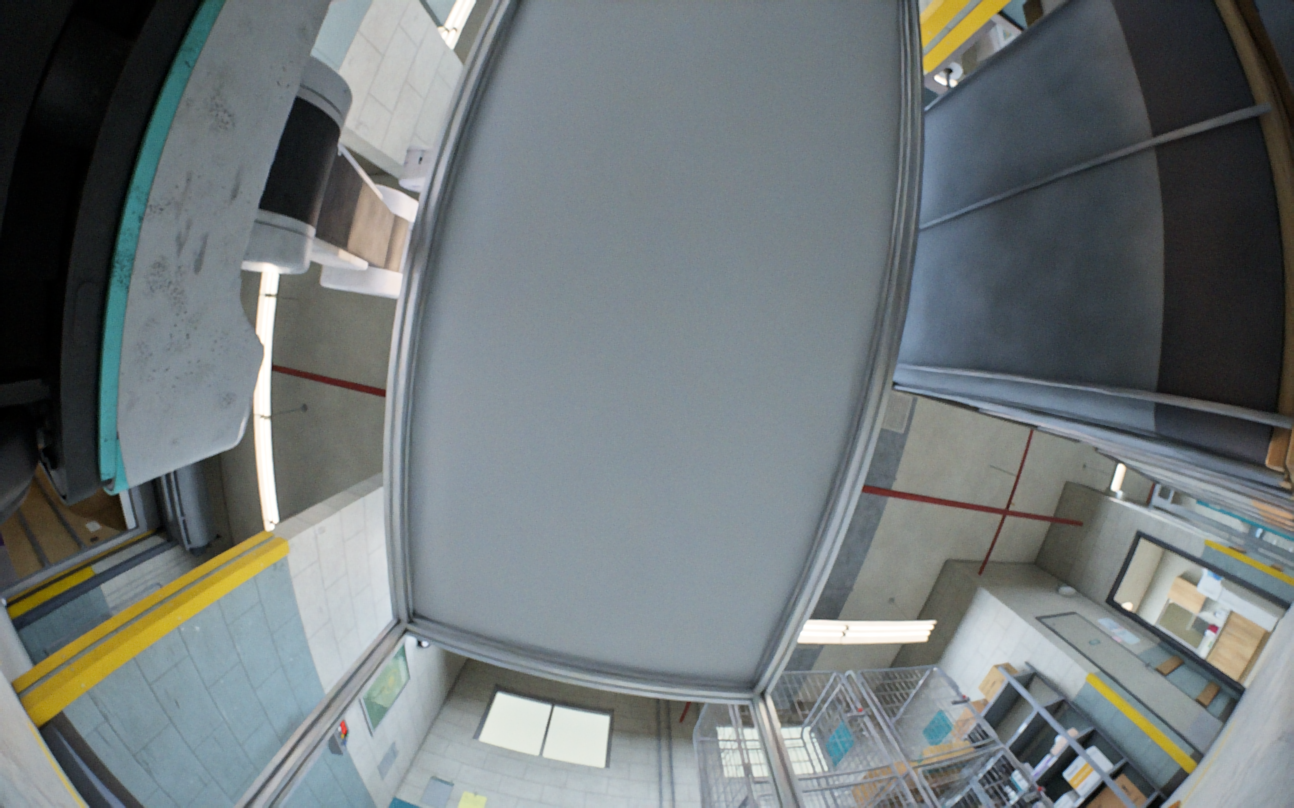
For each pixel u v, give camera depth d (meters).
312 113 0.200
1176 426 0.161
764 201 0.480
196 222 0.119
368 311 3.140
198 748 0.548
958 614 3.140
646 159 0.471
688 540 0.574
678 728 3.464
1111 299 0.233
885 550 3.552
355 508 1.718
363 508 1.793
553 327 0.517
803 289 0.503
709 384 0.530
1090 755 1.002
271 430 2.828
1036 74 0.257
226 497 3.586
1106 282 0.237
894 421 2.909
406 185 0.705
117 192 0.064
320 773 1.197
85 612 1.221
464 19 2.070
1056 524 3.431
